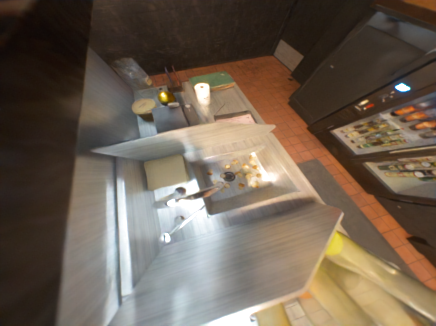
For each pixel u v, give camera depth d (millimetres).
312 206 265
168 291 143
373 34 635
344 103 866
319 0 1119
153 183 280
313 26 1238
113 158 243
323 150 1156
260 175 405
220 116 399
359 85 760
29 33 97
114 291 155
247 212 281
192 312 114
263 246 179
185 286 144
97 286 141
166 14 1134
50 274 59
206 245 219
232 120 394
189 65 1694
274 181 406
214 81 449
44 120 83
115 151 206
